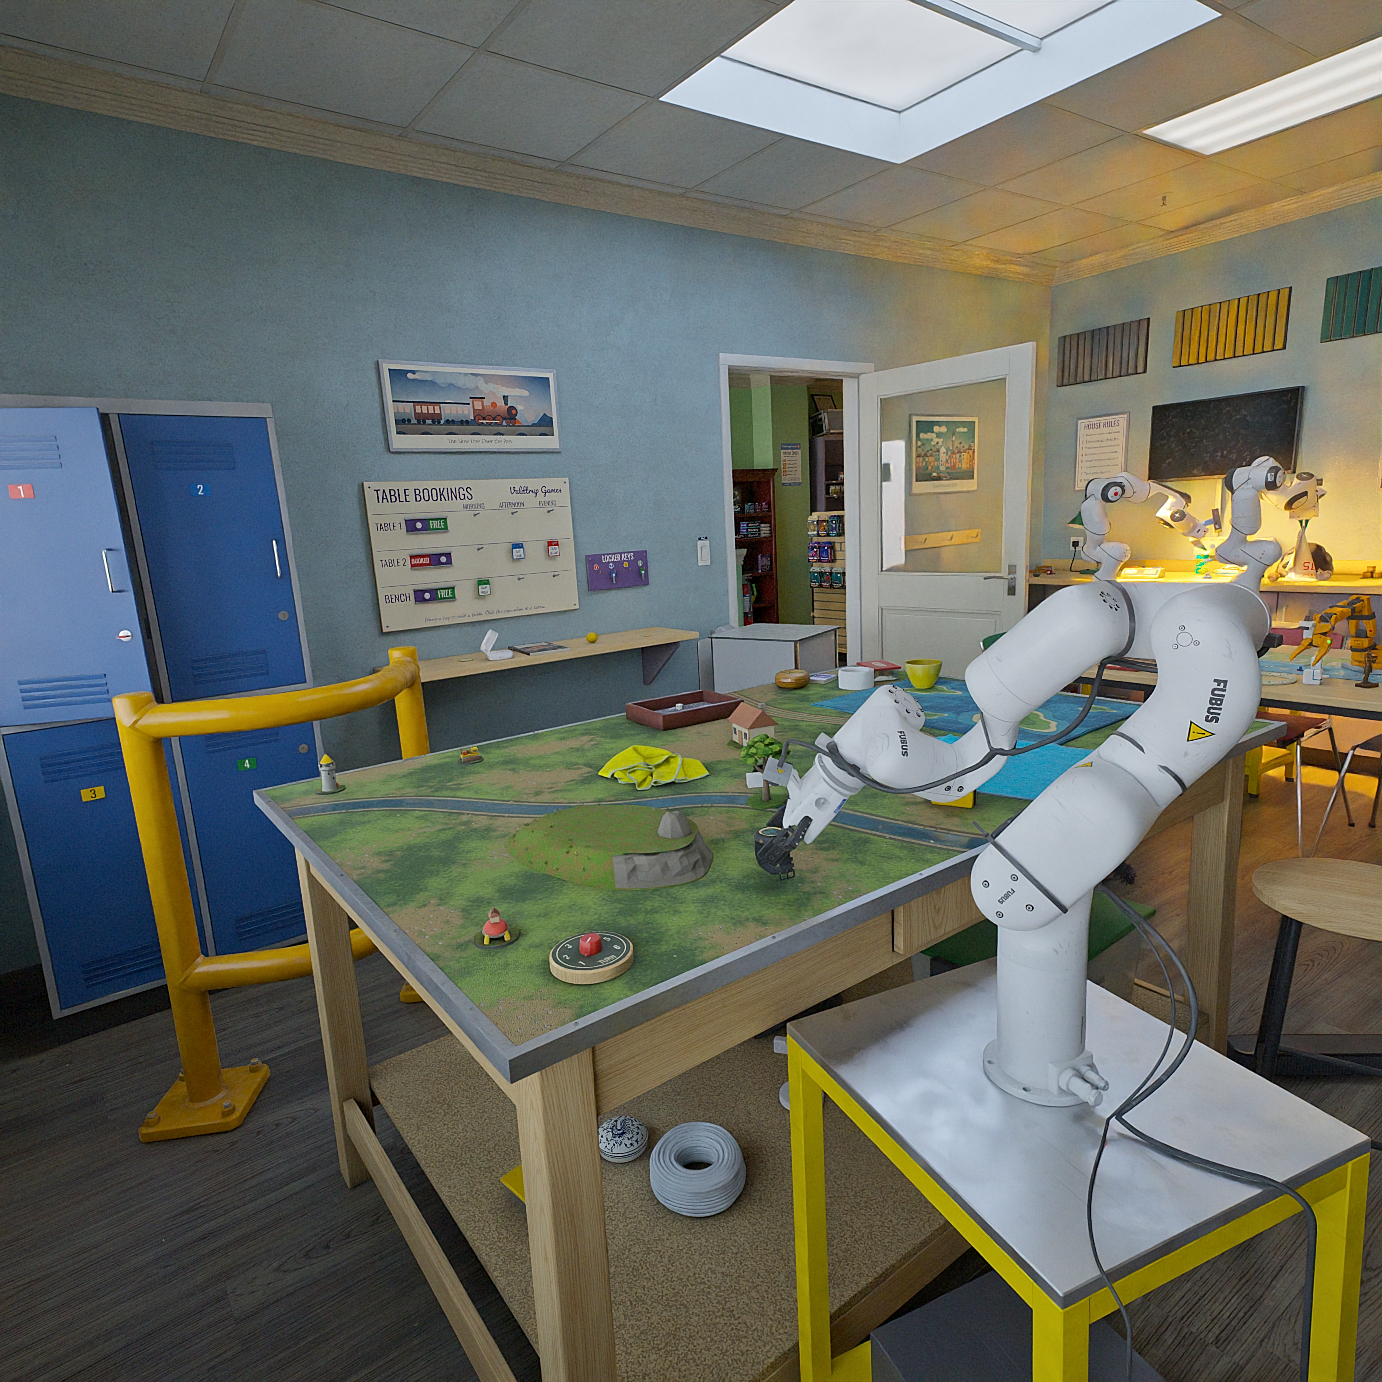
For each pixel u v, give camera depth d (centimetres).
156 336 286.4
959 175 382.9
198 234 289.7
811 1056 112.4
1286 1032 234.8
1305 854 342.7
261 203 298.9
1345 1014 241.7
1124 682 329.5
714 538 429.4
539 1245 104.3
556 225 360.7
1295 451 465.5
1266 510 486.0
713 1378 126.4
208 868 273.6
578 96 291.2
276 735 279.9
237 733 273.1
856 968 128.0
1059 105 321.9
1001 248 500.3
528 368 359.8
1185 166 392.8
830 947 124.0
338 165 311.1
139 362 284.6
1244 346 480.9
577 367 374.3
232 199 294.0
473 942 112.8
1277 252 464.7
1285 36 286.6
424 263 332.0
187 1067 222.2
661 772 177.3
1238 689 80.2
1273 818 379.8
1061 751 180.2
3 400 231.2
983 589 441.2
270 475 269.2
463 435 347.4
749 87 316.8
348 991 190.4
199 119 283.9
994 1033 113.1
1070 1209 85.6
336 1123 197.2
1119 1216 84.6
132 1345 164.3
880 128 356.1
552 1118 98.4
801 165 359.8
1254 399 476.1
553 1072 97.7
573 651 352.1
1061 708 215.4
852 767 113.3
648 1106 182.6
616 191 369.2
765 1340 131.4
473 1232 153.8
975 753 108.4
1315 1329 98.8
